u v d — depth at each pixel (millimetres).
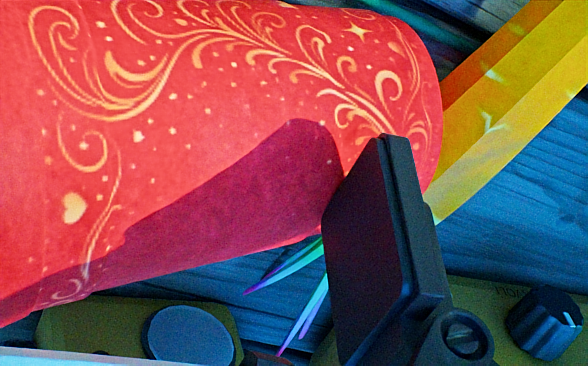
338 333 194
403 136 215
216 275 308
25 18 176
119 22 187
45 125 170
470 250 336
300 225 212
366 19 223
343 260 198
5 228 167
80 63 176
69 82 174
